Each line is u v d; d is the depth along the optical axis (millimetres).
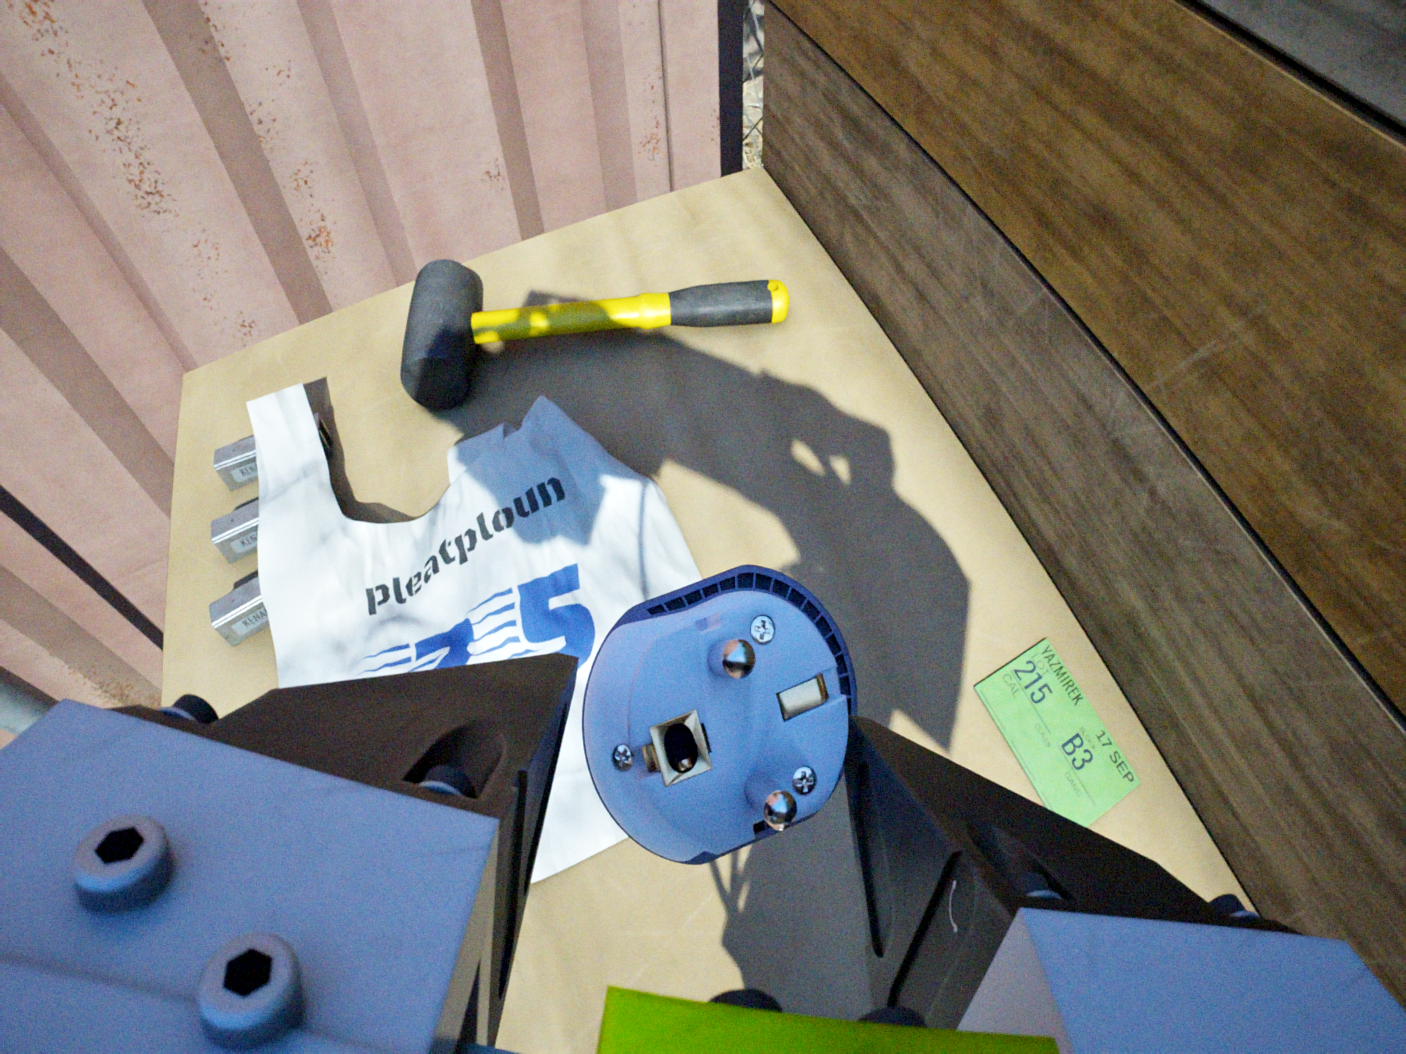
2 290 638
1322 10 220
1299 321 260
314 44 641
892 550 490
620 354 593
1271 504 294
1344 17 215
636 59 761
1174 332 322
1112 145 323
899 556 488
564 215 895
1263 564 306
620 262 654
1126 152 316
